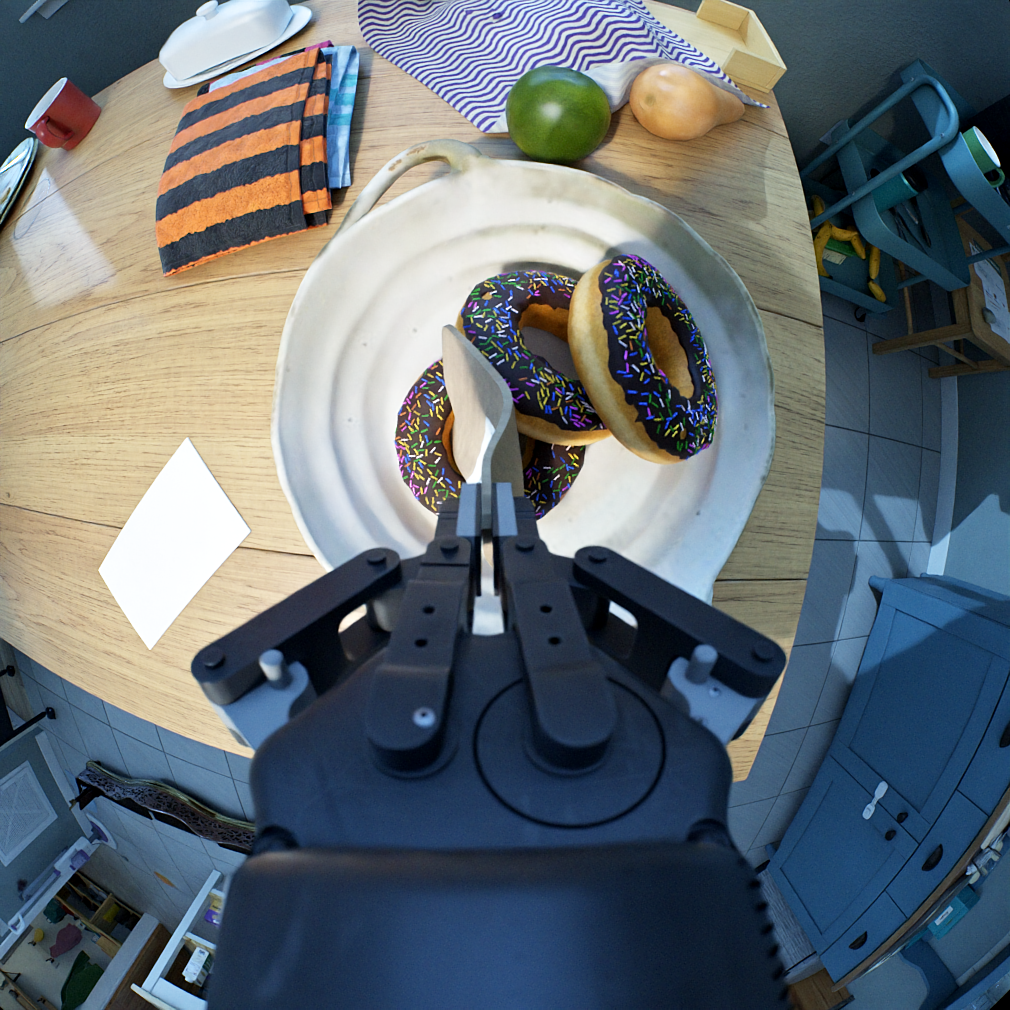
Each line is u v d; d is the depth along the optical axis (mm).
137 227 251
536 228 217
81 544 280
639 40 204
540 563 107
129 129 234
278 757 57
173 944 672
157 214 215
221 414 269
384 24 224
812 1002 443
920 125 373
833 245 777
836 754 974
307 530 208
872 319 971
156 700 294
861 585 1056
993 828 246
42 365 262
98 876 1328
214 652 73
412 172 252
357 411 238
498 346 184
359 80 240
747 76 222
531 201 204
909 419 1001
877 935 378
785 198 250
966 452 884
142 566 279
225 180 211
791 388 267
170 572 279
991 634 502
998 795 289
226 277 259
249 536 278
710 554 219
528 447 234
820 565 1048
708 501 229
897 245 514
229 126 199
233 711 70
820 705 1099
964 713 523
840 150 517
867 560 1048
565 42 214
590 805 52
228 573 281
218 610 284
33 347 259
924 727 650
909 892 387
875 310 835
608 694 62
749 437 213
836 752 977
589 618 110
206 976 636
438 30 227
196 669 70
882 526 1037
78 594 285
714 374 224
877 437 1009
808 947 638
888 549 1045
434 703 61
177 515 275
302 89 198
